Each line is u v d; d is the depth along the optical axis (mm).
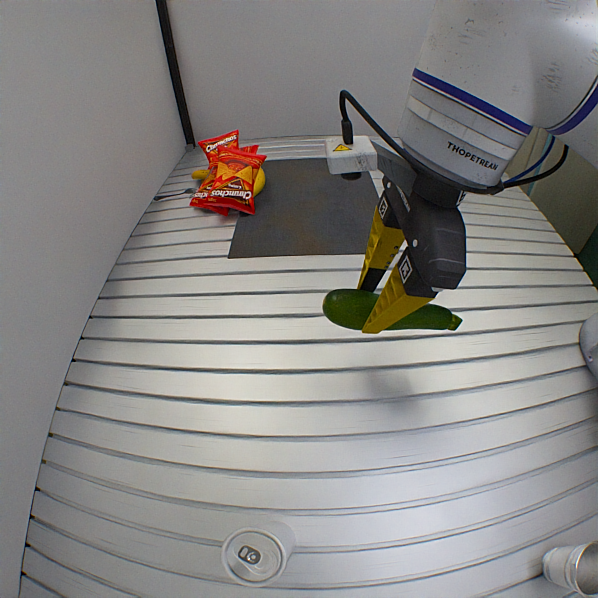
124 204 704
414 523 309
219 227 740
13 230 343
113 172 634
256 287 595
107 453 391
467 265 609
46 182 409
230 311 560
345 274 606
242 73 899
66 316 490
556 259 615
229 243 687
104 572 252
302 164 927
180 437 407
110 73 528
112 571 255
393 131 1079
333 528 317
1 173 297
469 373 448
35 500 304
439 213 209
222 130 1085
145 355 503
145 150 781
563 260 612
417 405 424
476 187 189
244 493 354
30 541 254
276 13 719
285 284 596
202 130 1078
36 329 402
